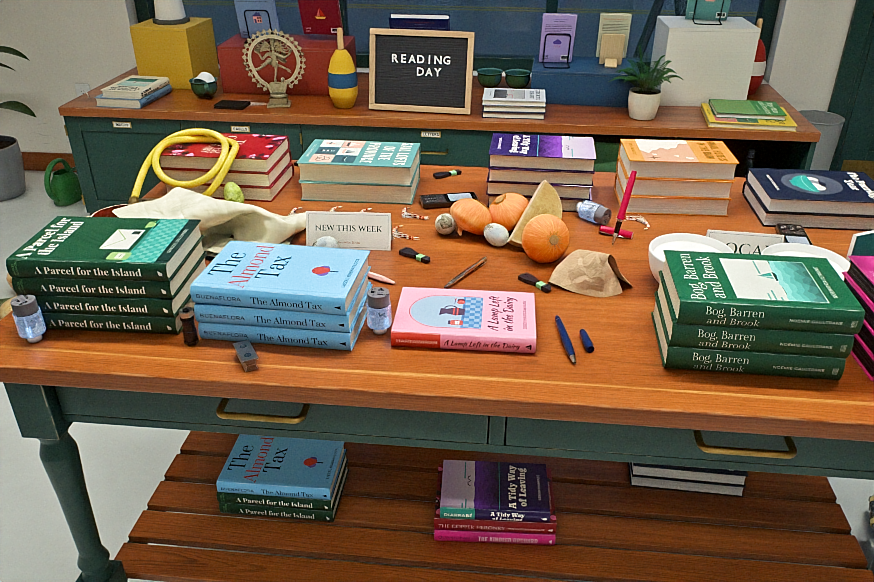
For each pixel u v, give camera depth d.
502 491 1.528
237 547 1.526
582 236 1.483
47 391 1.175
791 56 3.268
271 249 1.221
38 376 1.100
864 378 1.077
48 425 1.199
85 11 3.489
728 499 1.636
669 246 1.315
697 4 2.972
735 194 1.672
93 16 3.497
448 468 1.585
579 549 1.516
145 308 1.146
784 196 1.502
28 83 3.691
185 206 1.365
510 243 1.426
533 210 1.423
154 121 2.991
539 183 1.560
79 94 3.685
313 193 1.632
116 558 1.493
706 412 1.011
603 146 2.920
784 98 3.356
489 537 1.516
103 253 1.139
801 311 1.022
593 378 1.075
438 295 1.225
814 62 3.270
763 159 3.163
